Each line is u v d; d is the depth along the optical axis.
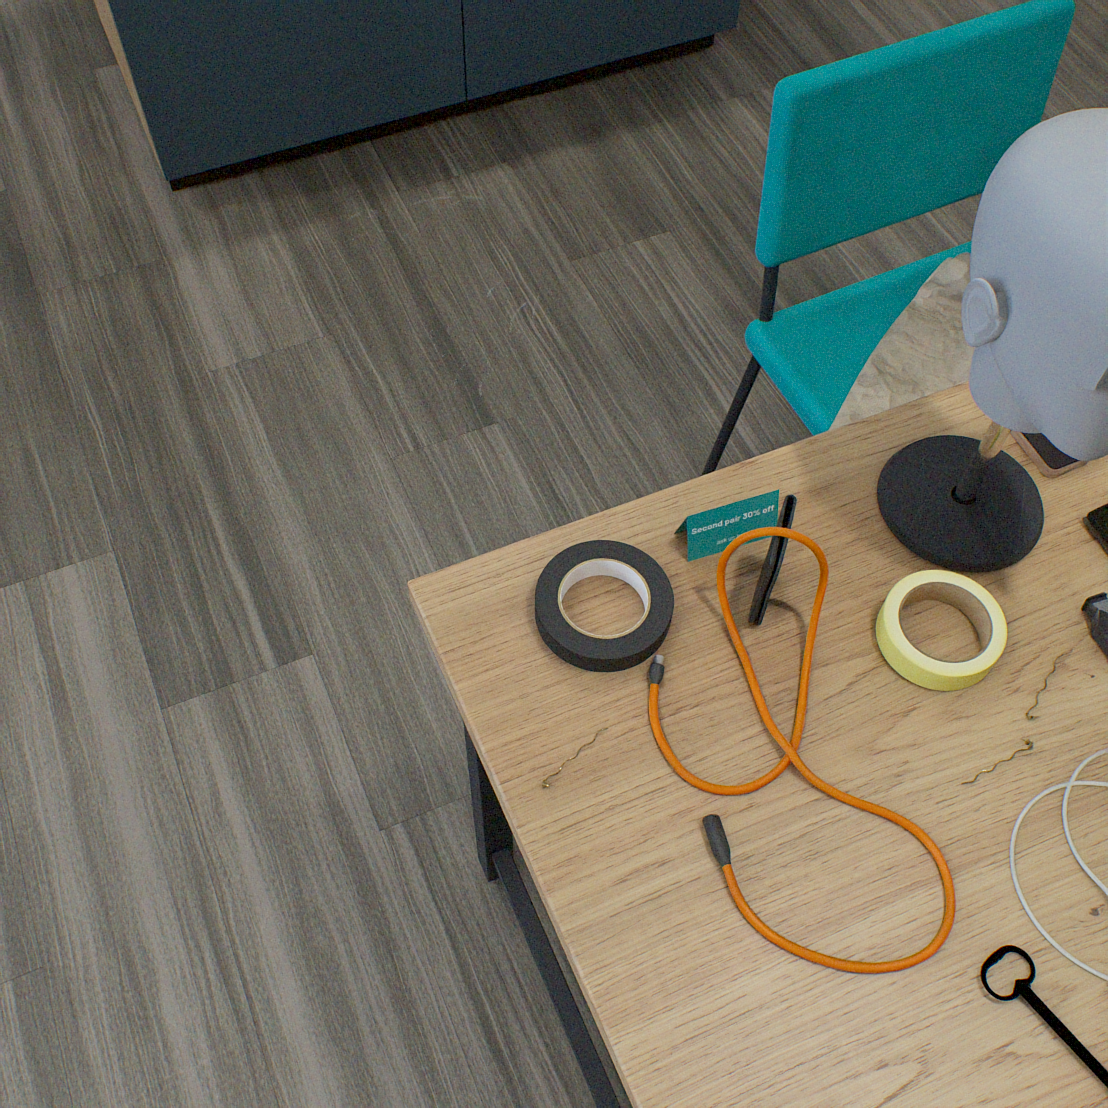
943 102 1.485
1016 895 0.948
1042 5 1.460
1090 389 0.857
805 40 2.737
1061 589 1.096
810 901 0.944
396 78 2.373
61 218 2.410
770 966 0.918
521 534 2.027
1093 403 0.873
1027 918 0.939
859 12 2.794
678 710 1.029
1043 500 1.148
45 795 1.777
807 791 0.992
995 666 1.054
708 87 2.646
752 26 2.762
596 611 1.079
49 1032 1.604
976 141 1.562
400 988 1.638
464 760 1.813
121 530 2.022
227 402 2.168
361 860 1.731
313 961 1.656
